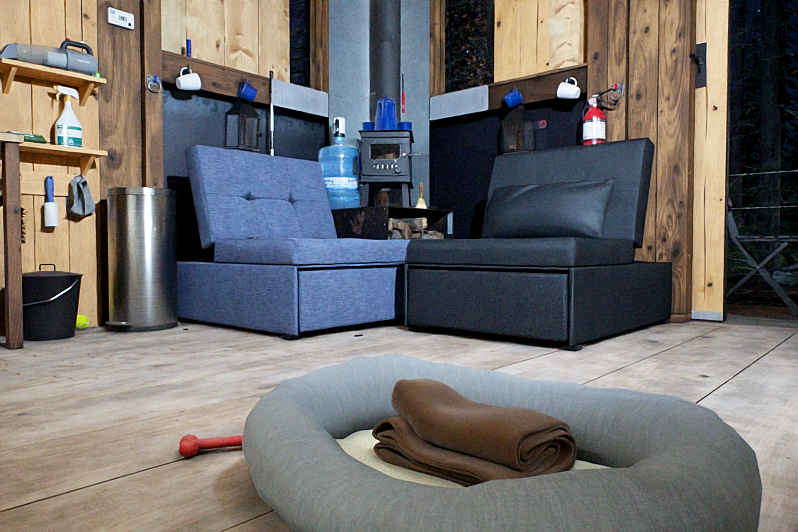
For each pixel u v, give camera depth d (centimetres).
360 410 102.2
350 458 75.5
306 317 234.0
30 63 239.0
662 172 294.5
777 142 626.7
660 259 296.1
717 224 289.0
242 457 103.7
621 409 84.8
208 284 271.3
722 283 288.2
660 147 294.8
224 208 278.0
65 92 255.2
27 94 252.1
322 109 372.2
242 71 331.2
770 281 317.6
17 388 154.3
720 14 285.9
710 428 69.1
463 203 386.1
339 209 347.5
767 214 630.5
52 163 259.9
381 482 69.0
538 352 206.9
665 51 292.1
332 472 71.9
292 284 230.4
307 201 318.9
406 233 342.1
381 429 87.2
